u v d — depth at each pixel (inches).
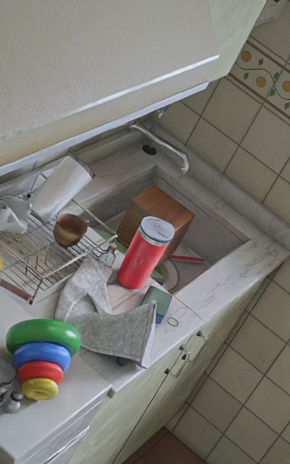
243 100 118.95
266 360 128.95
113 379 92.68
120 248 114.91
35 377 84.33
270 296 125.60
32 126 57.47
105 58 63.35
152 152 124.77
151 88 68.09
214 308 106.87
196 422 138.17
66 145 62.55
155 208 114.25
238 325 129.47
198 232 123.70
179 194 123.38
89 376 90.82
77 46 61.08
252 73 117.23
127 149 123.45
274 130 118.09
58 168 103.04
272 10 107.60
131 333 92.10
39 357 84.43
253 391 131.64
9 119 55.87
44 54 58.52
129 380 93.47
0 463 81.55
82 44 61.49
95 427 99.70
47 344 84.72
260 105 118.01
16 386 86.32
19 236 102.22
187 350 108.09
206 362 130.12
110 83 63.68
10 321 91.91
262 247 119.53
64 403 87.13
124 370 94.16
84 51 61.62
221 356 132.52
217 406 135.41
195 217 123.23
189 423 138.87
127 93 65.30
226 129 121.36
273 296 125.38
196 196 122.20
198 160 123.77
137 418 115.67
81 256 98.49
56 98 59.26
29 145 58.54
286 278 123.58
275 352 127.84
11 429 82.59
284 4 112.54
